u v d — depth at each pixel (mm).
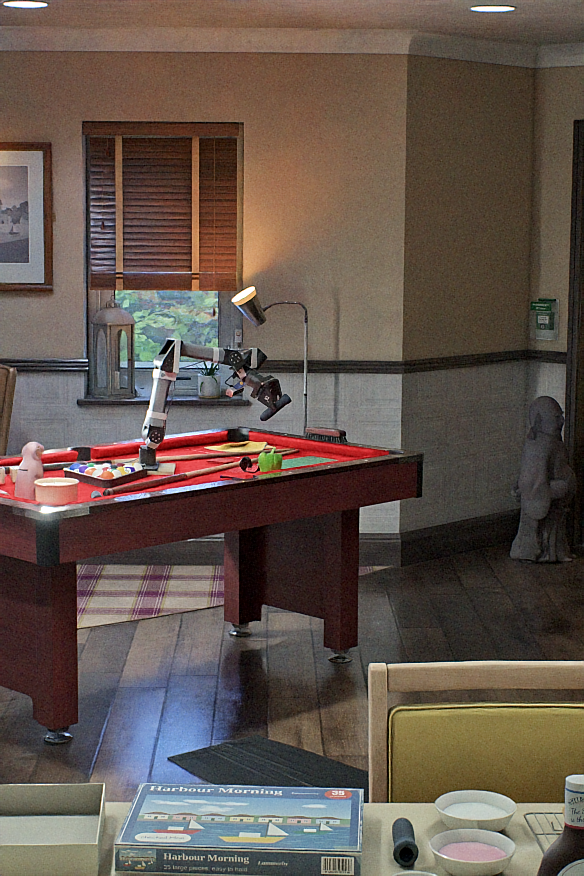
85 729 5393
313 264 7678
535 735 2858
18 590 5283
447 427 8045
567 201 8198
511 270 8285
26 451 5297
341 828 2463
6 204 7610
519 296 8355
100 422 7769
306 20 7108
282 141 7596
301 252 7669
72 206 7625
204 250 7709
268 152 7602
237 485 5422
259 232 7654
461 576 7672
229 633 6590
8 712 5564
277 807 2548
